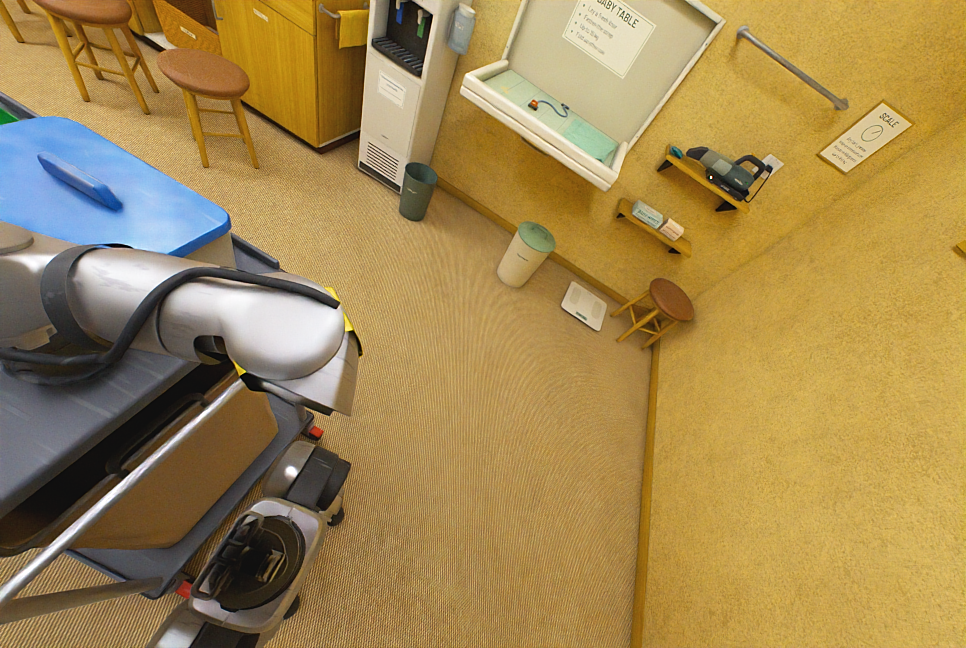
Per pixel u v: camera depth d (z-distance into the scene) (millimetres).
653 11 1323
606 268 2197
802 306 1365
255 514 382
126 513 539
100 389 359
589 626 1188
